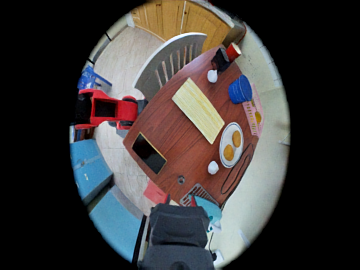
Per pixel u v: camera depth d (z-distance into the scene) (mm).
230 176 334
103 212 370
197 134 285
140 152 251
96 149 738
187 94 260
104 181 672
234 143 290
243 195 281
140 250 390
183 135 278
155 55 176
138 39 755
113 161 912
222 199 344
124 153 937
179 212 95
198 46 259
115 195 787
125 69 812
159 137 266
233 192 347
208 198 324
